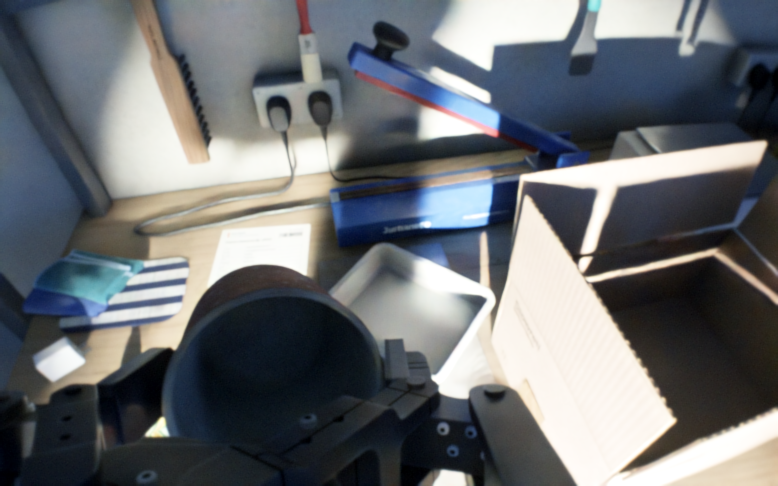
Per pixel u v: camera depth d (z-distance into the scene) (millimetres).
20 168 721
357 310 593
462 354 548
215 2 594
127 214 769
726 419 459
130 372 124
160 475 74
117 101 672
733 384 488
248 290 133
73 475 60
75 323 598
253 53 657
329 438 76
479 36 691
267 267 185
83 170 707
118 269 632
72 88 642
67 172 689
